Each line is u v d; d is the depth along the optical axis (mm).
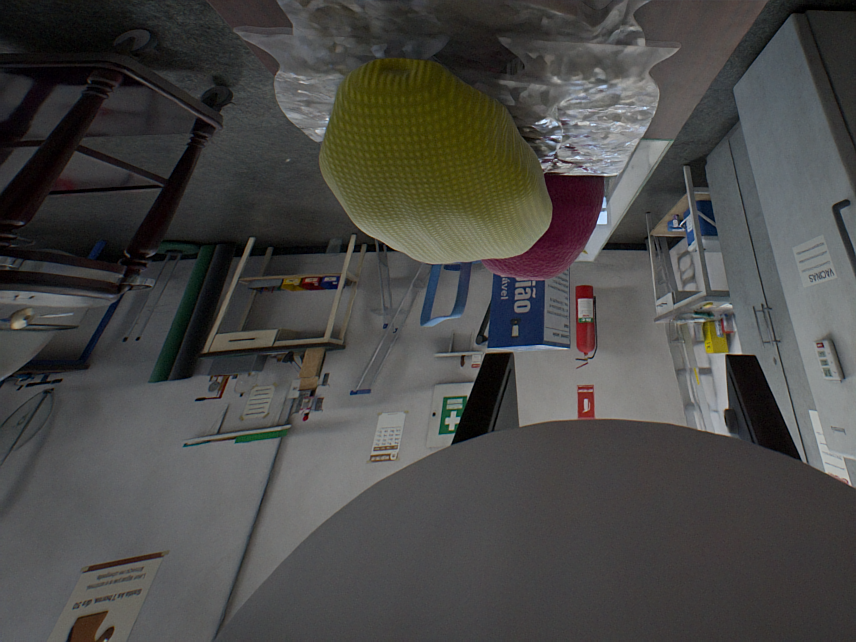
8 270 1555
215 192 3489
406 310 4487
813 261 1642
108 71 1813
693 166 3305
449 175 352
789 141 1793
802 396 2070
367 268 4821
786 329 2174
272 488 4012
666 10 500
